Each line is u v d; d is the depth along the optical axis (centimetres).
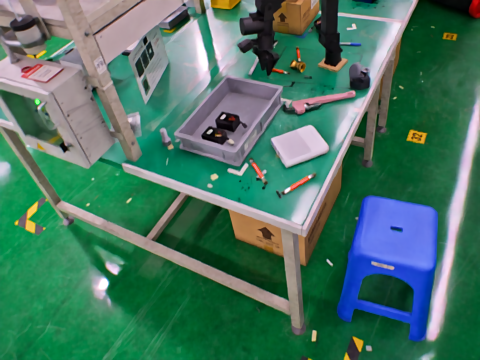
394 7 197.5
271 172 129.3
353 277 152.8
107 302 190.5
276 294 183.6
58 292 197.4
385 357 159.8
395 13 193.2
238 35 196.0
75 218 229.8
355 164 234.1
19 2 111.2
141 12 126.2
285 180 126.2
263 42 148.1
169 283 193.8
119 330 180.2
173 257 184.3
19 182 256.5
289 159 129.9
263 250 200.7
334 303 177.5
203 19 212.7
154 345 173.7
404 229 147.8
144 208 229.1
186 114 156.1
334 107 148.7
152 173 135.2
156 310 184.9
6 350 179.7
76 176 254.3
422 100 267.4
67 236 221.3
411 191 215.7
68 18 106.2
